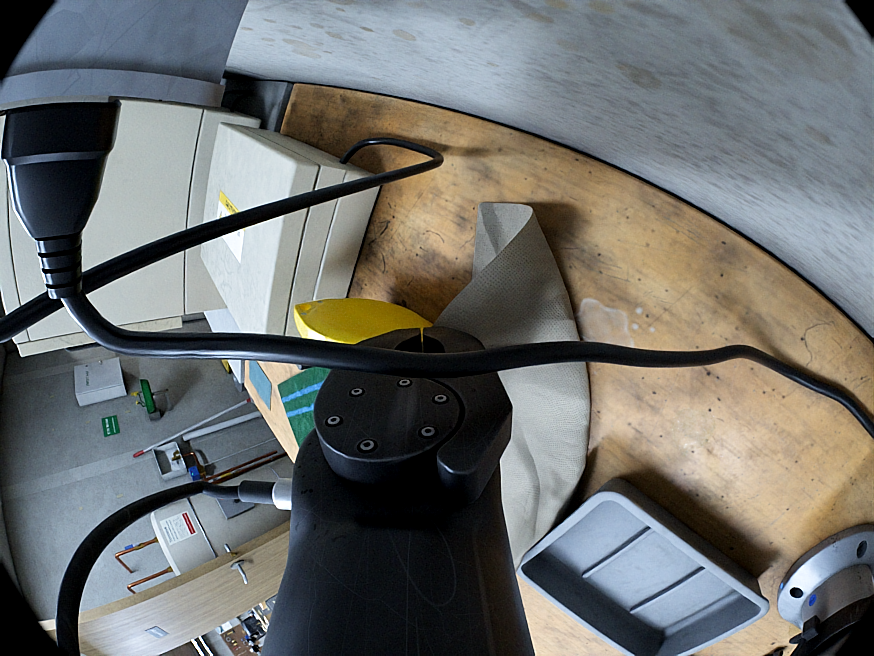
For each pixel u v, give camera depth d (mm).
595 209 192
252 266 277
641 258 181
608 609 208
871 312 77
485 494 78
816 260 93
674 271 170
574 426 209
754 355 126
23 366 1449
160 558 1276
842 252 66
